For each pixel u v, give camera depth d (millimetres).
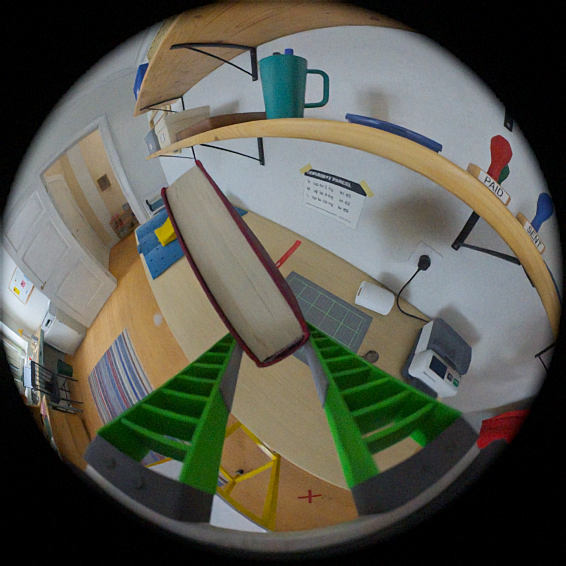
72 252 815
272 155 463
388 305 381
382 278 486
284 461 653
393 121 171
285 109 142
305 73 94
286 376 350
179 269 568
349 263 553
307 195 494
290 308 87
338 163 346
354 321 423
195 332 420
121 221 2173
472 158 88
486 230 140
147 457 465
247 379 346
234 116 207
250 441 761
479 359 234
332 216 483
